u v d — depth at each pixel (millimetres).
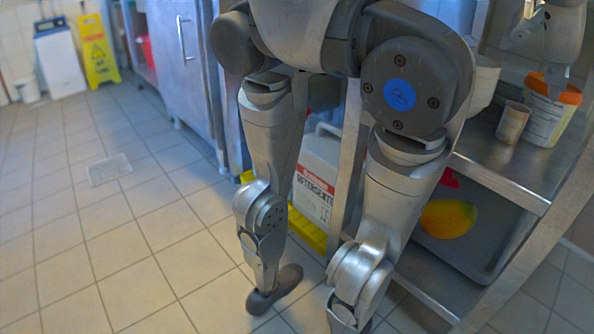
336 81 1359
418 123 236
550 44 217
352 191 660
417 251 667
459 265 594
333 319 487
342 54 245
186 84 1077
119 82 2272
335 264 413
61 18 1933
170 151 1366
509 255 640
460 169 417
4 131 1588
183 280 800
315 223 941
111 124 1614
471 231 680
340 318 472
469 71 225
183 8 860
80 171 1221
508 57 802
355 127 558
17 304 659
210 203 1075
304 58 269
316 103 1342
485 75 410
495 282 422
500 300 423
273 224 538
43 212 987
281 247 629
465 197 789
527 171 377
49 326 627
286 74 420
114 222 972
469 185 836
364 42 239
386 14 223
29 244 850
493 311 440
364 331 662
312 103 1324
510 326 657
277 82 406
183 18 887
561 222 310
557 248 869
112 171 1219
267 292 715
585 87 601
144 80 2279
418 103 225
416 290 587
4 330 585
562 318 648
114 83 2258
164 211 1031
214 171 1239
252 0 267
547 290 734
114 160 1291
